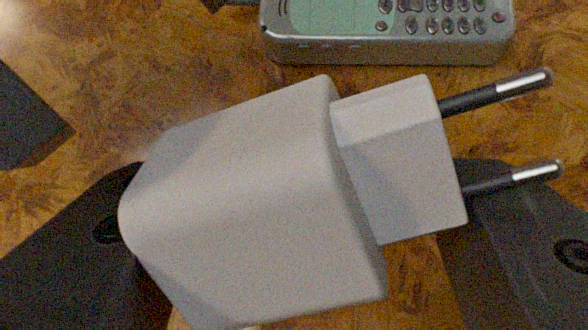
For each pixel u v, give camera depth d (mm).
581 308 66
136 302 79
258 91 250
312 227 72
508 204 86
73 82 265
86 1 289
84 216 88
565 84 234
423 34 226
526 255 75
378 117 76
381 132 75
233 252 76
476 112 233
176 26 274
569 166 217
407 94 75
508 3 229
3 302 71
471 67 243
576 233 79
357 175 80
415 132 74
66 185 239
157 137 245
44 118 65
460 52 231
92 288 73
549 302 67
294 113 80
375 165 78
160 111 251
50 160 246
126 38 274
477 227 85
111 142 247
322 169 67
